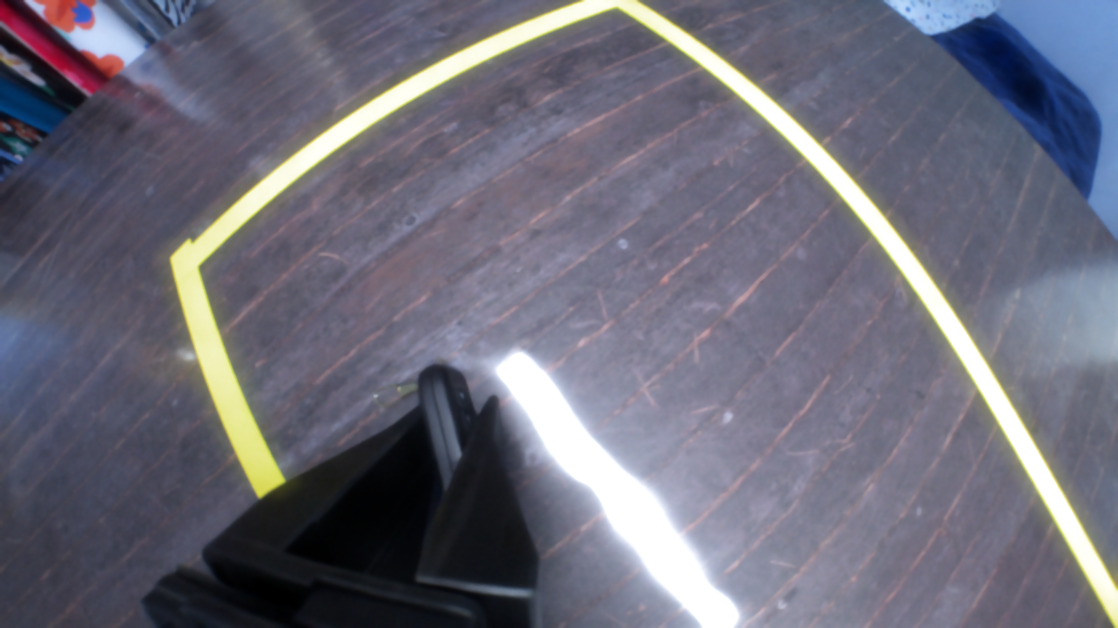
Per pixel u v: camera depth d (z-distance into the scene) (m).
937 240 0.152
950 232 0.154
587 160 0.159
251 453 0.128
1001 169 0.169
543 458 0.130
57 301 0.147
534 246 0.149
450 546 0.057
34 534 0.112
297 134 0.168
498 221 0.152
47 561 0.109
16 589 0.103
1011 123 0.183
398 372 0.137
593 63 0.176
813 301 0.143
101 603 0.106
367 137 0.165
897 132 0.171
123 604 0.107
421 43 0.183
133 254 0.154
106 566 0.111
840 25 0.198
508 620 0.050
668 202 0.154
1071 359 0.133
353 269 0.148
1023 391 0.130
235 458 0.128
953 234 0.153
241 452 0.128
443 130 0.165
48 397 0.132
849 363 0.136
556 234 0.150
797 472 0.126
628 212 0.153
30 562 0.108
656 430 0.132
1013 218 0.158
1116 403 0.125
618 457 0.130
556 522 0.124
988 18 0.671
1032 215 0.159
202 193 0.162
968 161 0.169
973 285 0.146
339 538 0.066
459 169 0.159
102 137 0.183
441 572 0.051
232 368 0.137
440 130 0.165
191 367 0.137
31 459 0.122
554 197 0.154
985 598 0.105
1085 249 0.154
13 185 0.178
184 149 0.172
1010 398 0.129
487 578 0.051
